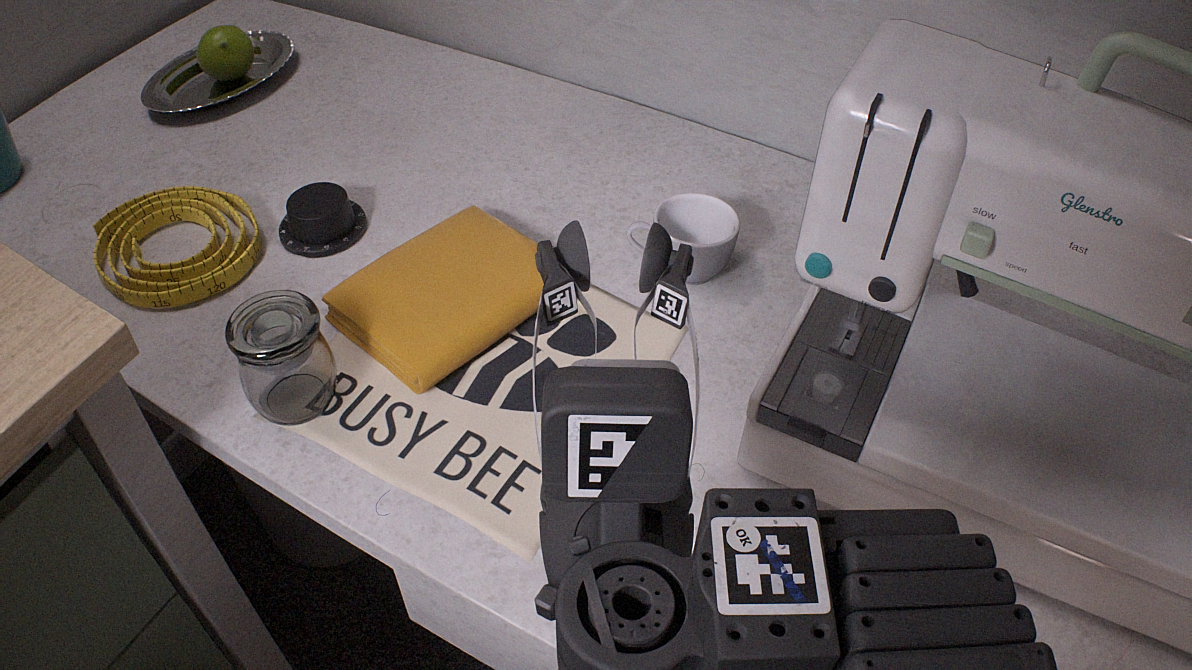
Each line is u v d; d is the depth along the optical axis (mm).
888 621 222
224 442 609
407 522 570
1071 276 412
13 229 776
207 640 734
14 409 445
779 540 237
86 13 970
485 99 932
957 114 403
